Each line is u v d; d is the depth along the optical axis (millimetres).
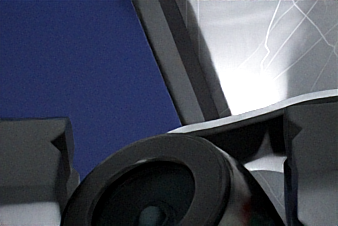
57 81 172
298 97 132
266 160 134
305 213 114
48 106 174
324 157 113
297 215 114
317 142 116
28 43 168
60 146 120
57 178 112
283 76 196
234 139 131
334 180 112
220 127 131
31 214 112
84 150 179
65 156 121
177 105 181
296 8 190
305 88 198
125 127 179
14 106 173
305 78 197
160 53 175
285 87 197
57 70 171
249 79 195
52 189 111
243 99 197
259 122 130
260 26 190
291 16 190
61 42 169
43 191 111
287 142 123
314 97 131
